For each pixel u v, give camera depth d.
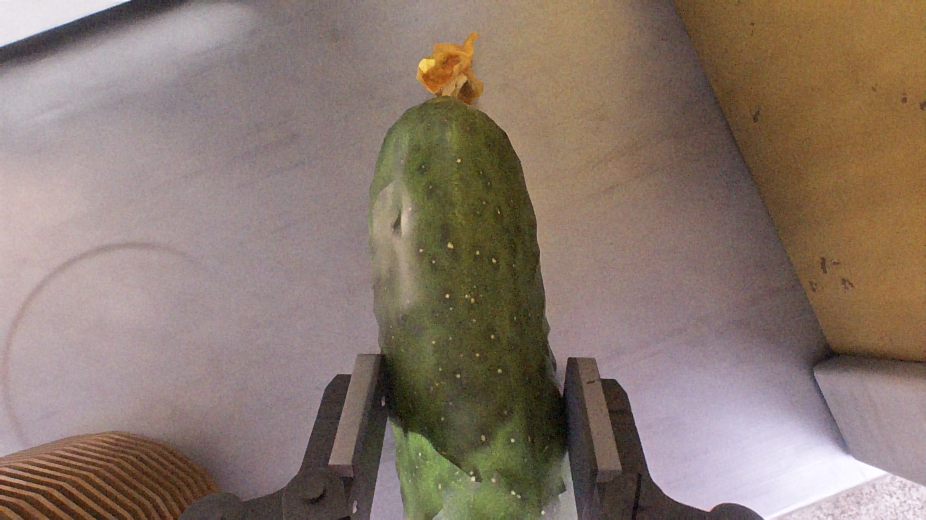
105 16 0.205
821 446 0.187
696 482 0.186
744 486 0.186
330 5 0.205
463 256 0.148
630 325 0.192
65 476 0.148
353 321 0.193
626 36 0.202
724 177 0.196
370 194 0.170
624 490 0.120
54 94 0.203
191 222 0.197
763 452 0.187
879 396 0.159
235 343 0.193
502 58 0.202
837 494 0.186
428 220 0.150
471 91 0.189
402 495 0.158
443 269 0.147
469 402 0.143
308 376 0.192
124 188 0.199
